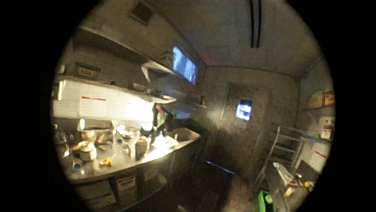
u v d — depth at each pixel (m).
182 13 0.788
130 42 0.686
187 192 1.044
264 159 1.273
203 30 1.047
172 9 0.729
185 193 1.019
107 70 0.601
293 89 1.161
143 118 1.093
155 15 0.755
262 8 0.395
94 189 0.316
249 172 1.493
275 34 0.630
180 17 0.861
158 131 0.684
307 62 0.627
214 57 1.718
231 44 1.180
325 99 0.315
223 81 1.973
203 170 1.655
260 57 1.194
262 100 1.515
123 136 0.699
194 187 1.168
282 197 0.312
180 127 1.715
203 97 1.760
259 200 0.698
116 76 0.694
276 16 0.403
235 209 0.778
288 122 1.203
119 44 0.441
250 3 0.394
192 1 0.591
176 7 0.696
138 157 0.570
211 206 0.843
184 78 1.638
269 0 0.281
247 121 1.649
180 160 1.022
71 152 0.243
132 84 0.690
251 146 1.556
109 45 0.439
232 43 1.149
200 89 2.237
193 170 1.596
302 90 0.981
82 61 0.371
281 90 1.308
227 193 1.100
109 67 0.608
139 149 0.606
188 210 0.748
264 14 0.467
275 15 0.400
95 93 0.558
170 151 0.800
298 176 0.445
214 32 1.034
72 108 0.381
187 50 1.460
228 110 1.873
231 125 1.815
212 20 0.826
